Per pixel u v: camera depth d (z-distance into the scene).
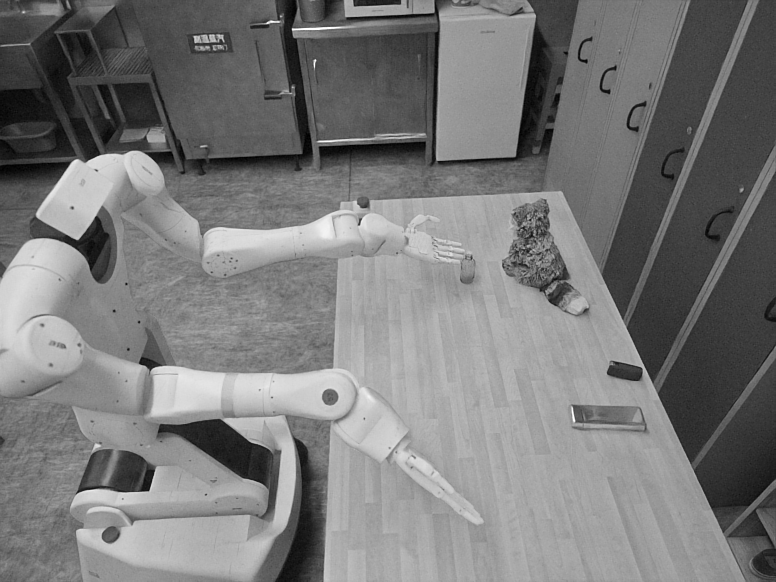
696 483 1.101
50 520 1.844
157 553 1.382
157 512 1.444
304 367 2.277
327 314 2.493
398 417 0.977
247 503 1.428
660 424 1.200
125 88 3.463
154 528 1.428
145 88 3.467
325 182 3.281
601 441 1.175
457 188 3.190
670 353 1.719
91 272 0.926
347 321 1.453
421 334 1.411
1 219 3.115
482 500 1.090
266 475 1.484
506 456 1.157
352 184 3.256
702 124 1.492
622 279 2.047
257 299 2.578
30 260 0.815
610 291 2.163
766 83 1.238
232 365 2.297
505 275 1.561
